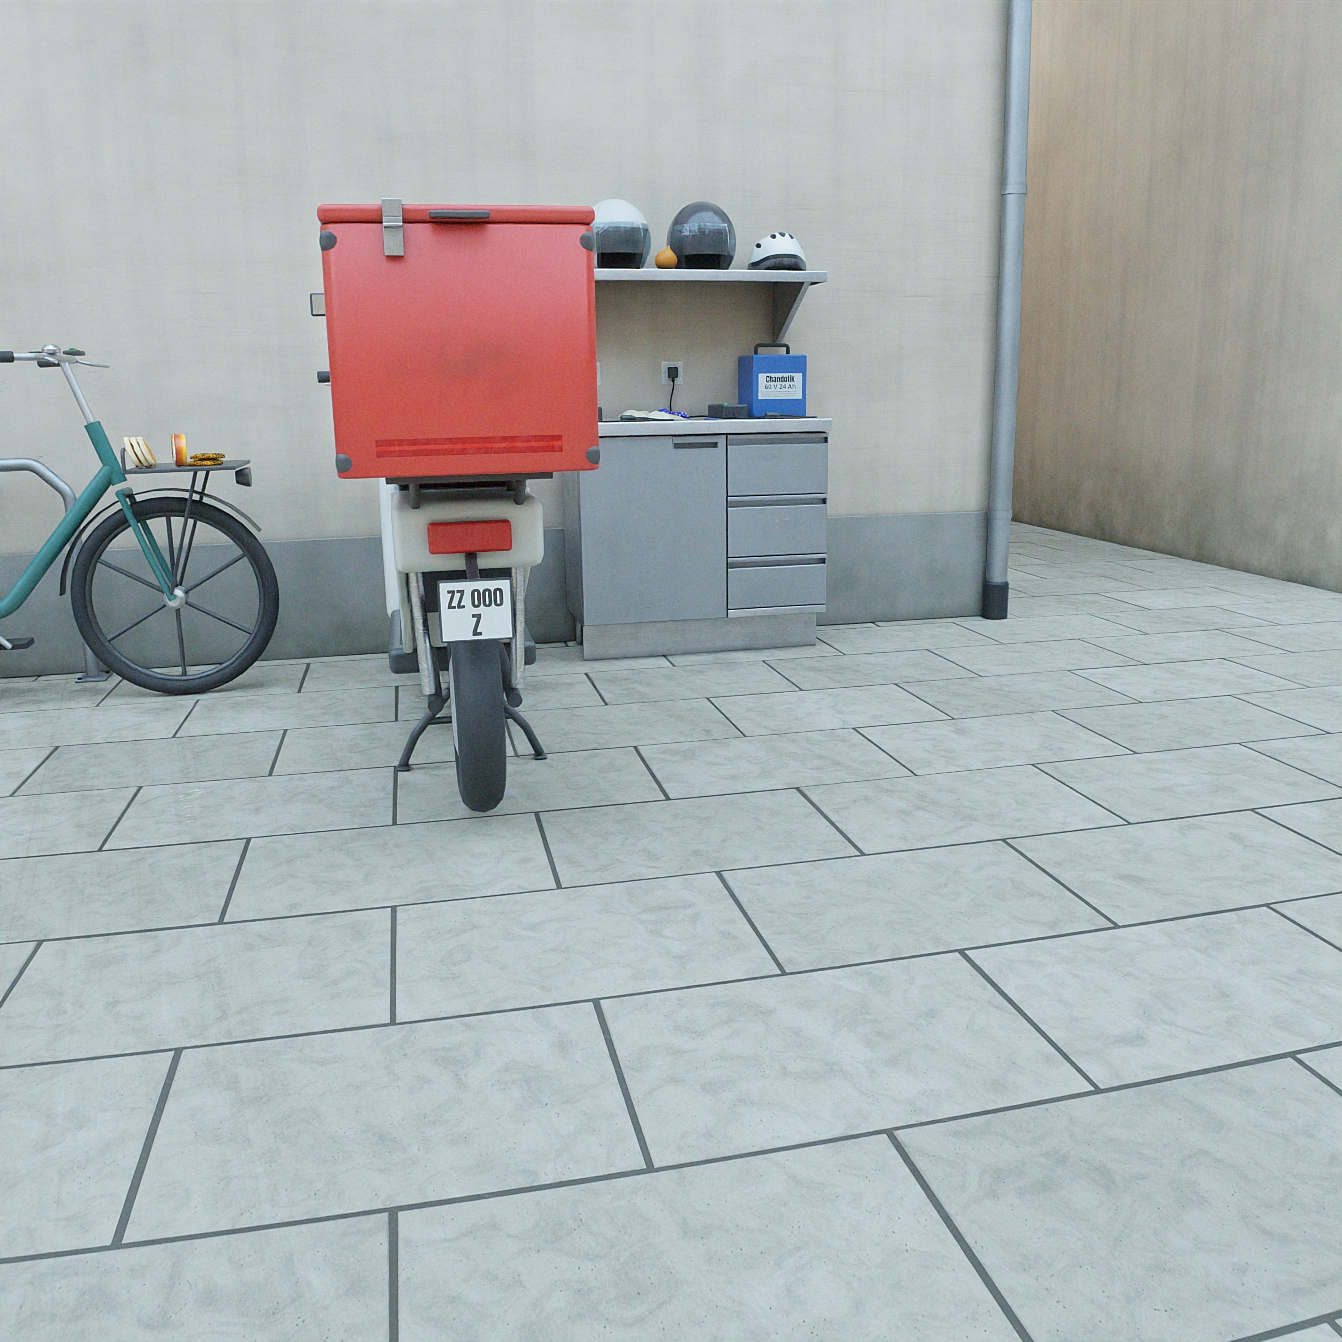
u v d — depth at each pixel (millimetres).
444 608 2110
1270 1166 1297
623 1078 1512
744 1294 1134
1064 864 2162
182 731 3111
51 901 2054
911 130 4005
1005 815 2414
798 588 3902
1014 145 4013
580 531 3689
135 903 2047
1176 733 2960
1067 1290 1124
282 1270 1167
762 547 3837
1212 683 3453
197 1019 1658
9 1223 1229
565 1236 1219
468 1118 1427
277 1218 1246
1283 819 2359
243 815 2480
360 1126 1411
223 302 3638
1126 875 2106
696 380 4050
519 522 2199
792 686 3491
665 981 1760
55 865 2216
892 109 3972
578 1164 1339
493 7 3604
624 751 2891
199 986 1753
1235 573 5480
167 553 3771
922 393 4253
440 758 2857
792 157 3936
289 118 3550
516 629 2439
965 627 4319
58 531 3286
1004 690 3408
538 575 4076
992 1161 1326
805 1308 1114
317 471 3833
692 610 3835
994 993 1706
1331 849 2201
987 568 4429
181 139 3493
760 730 3049
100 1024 1641
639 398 4020
